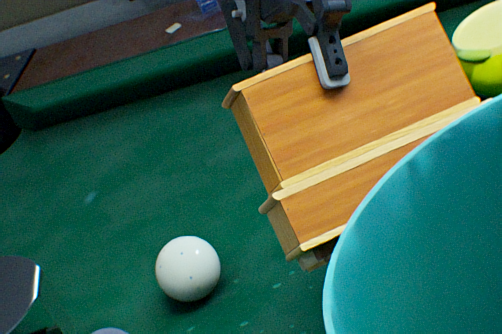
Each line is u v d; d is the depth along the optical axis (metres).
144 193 1.378
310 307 1.102
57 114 1.584
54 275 1.318
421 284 0.772
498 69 1.127
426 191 0.771
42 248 1.373
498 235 0.801
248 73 1.506
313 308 1.099
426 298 0.775
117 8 3.927
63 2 3.965
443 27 1.402
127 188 1.403
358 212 0.736
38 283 1.162
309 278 1.136
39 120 1.594
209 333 1.131
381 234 0.749
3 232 1.438
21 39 4.049
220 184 1.328
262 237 1.218
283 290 1.137
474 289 0.799
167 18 1.619
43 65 1.662
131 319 1.198
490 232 0.798
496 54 1.125
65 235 1.376
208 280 1.151
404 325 0.757
